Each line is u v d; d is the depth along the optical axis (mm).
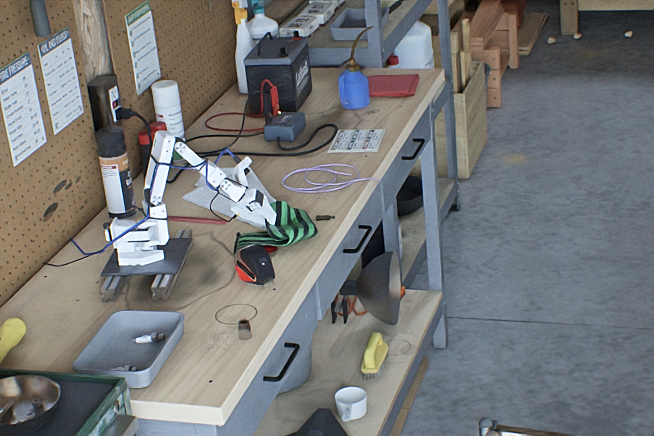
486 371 3988
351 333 3865
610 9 6837
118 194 3015
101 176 3115
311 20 4110
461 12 6609
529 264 4599
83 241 2957
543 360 4015
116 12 3157
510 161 5453
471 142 5329
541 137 5661
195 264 2796
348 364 3707
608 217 4881
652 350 4008
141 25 3281
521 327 4208
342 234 2920
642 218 4847
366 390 3574
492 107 6051
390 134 3380
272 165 3264
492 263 4632
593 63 6478
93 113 3097
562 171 5308
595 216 4900
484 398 3855
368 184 3106
